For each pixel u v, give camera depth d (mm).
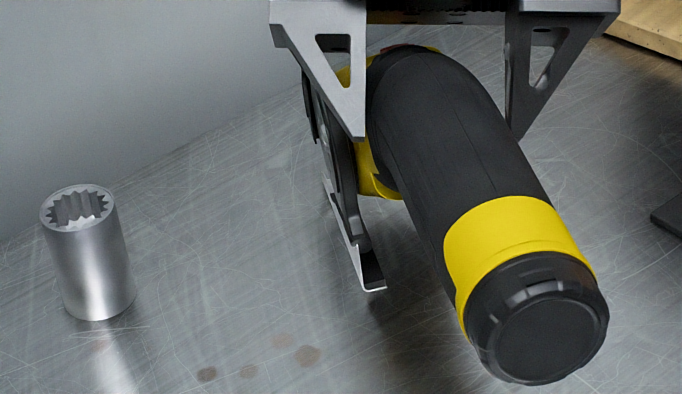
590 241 629
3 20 645
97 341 612
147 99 714
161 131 728
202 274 638
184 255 648
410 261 630
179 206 675
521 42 493
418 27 769
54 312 629
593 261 619
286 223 658
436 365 582
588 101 705
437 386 573
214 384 586
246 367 592
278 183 681
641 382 564
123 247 615
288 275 631
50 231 596
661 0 741
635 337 583
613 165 666
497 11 528
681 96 700
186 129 738
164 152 736
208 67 729
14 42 653
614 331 586
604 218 639
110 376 596
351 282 624
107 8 676
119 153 718
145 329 615
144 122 719
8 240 669
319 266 634
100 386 592
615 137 681
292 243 647
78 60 679
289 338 602
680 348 576
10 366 606
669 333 582
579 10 482
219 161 698
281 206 668
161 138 730
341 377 582
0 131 669
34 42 660
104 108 700
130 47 694
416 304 610
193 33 714
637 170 662
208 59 727
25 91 668
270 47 749
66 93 683
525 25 491
